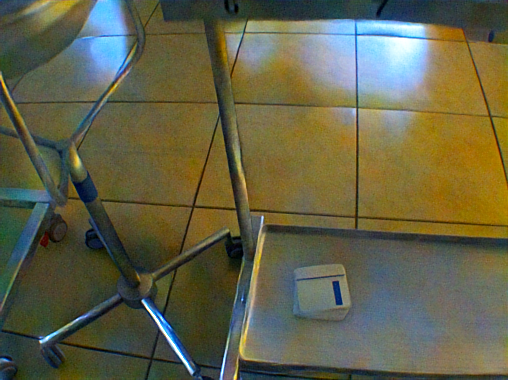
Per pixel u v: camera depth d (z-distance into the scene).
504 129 1.350
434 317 0.869
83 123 0.713
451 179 1.249
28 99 1.690
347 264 0.967
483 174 1.248
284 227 1.018
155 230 1.243
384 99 1.482
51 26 0.448
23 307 1.128
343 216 1.215
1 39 0.419
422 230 1.157
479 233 1.130
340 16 0.370
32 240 1.092
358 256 0.976
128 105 1.591
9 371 0.979
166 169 1.379
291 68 1.629
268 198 1.273
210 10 0.386
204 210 1.270
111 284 1.150
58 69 1.795
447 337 0.839
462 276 0.916
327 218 1.212
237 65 1.671
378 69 1.584
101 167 1.414
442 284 0.911
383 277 0.938
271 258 0.996
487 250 0.946
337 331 0.877
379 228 1.175
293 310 0.907
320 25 1.794
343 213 1.216
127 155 1.434
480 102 1.436
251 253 0.993
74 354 1.038
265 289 0.951
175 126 1.495
